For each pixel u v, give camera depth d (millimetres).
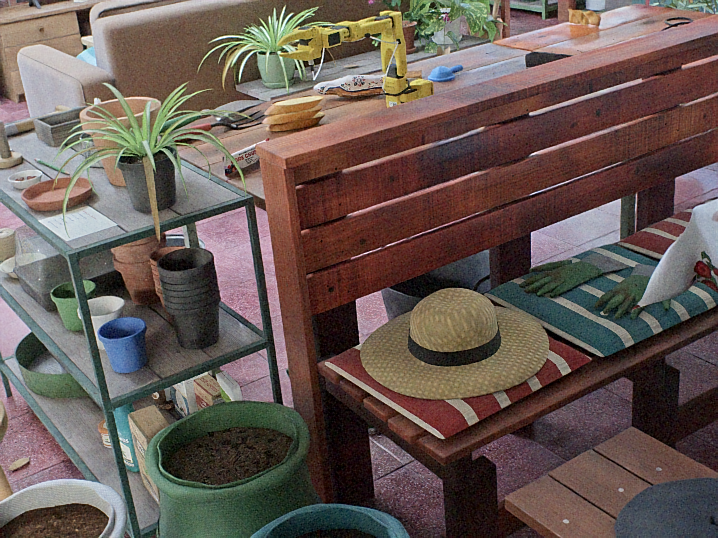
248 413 2025
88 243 1867
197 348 2139
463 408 1797
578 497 1595
